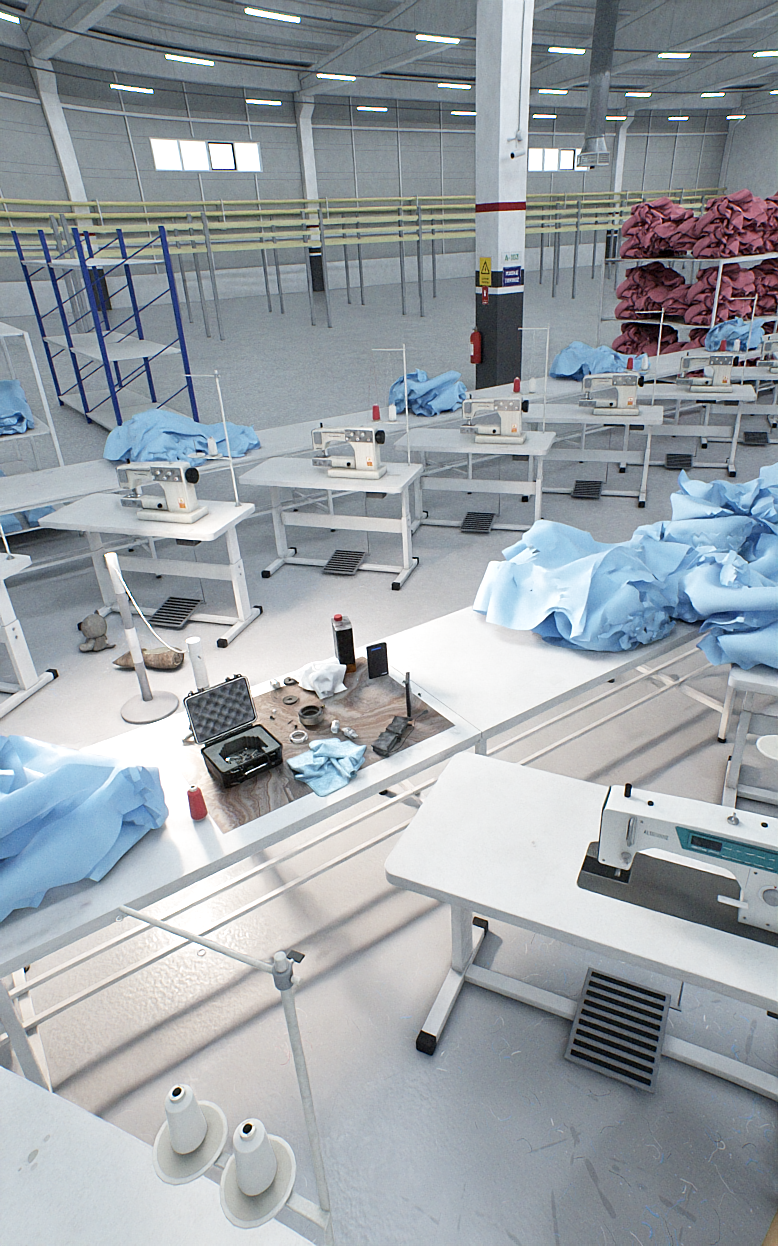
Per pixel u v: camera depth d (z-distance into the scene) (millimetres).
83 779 1827
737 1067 2175
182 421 5536
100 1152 1383
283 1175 1048
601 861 1849
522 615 2928
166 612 4919
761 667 2734
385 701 2633
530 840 2014
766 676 2680
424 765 2349
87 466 5568
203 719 2334
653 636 2897
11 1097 1480
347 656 2776
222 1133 1098
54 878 1849
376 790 2284
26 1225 1316
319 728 2506
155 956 2388
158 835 2091
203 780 2292
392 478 5016
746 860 1665
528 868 1927
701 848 1701
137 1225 1291
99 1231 1293
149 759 2398
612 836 1798
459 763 2313
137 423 5536
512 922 1817
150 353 9144
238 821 2125
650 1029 2251
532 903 1828
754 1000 1604
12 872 1804
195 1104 1057
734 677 2683
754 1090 2145
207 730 2347
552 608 2851
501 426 5666
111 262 8792
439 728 2477
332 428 4991
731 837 1657
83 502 4802
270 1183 1028
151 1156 1369
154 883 1935
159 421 5387
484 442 5714
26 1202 1340
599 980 2384
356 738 2447
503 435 5693
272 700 2670
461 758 2334
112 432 5492
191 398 9449
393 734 2408
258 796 2215
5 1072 1522
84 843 1882
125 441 5439
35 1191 1350
